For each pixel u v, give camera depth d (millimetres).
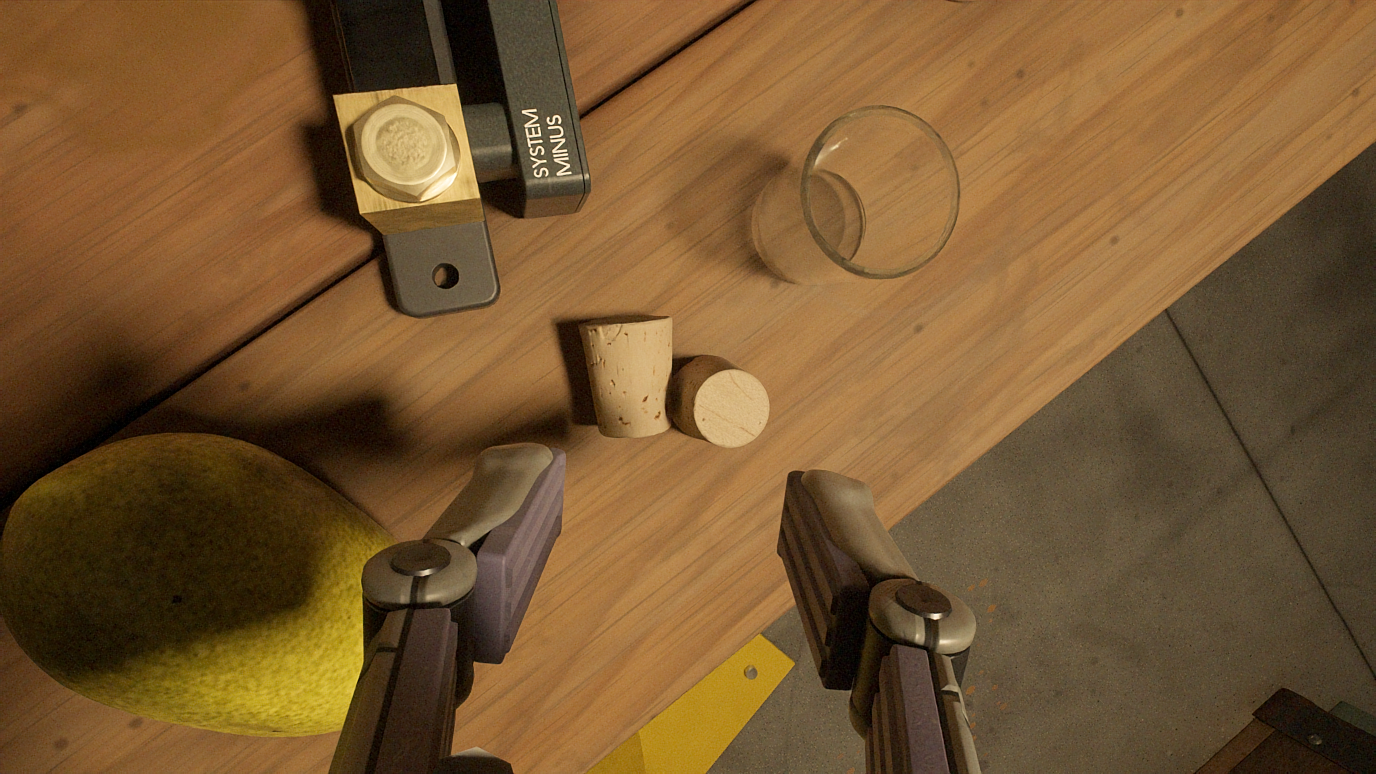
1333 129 230
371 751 53
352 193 178
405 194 140
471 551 85
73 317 169
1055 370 217
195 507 123
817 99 198
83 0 165
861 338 205
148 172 169
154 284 171
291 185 175
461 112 146
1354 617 1256
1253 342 1180
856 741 1094
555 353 190
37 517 117
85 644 115
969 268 210
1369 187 1202
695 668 202
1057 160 213
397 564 75
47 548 115
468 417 186
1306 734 1153
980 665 1125
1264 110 225
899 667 70
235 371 176
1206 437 1175
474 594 79
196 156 171
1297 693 1243
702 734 1034
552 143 155
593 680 197
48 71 164
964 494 1101
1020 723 1145
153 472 124
